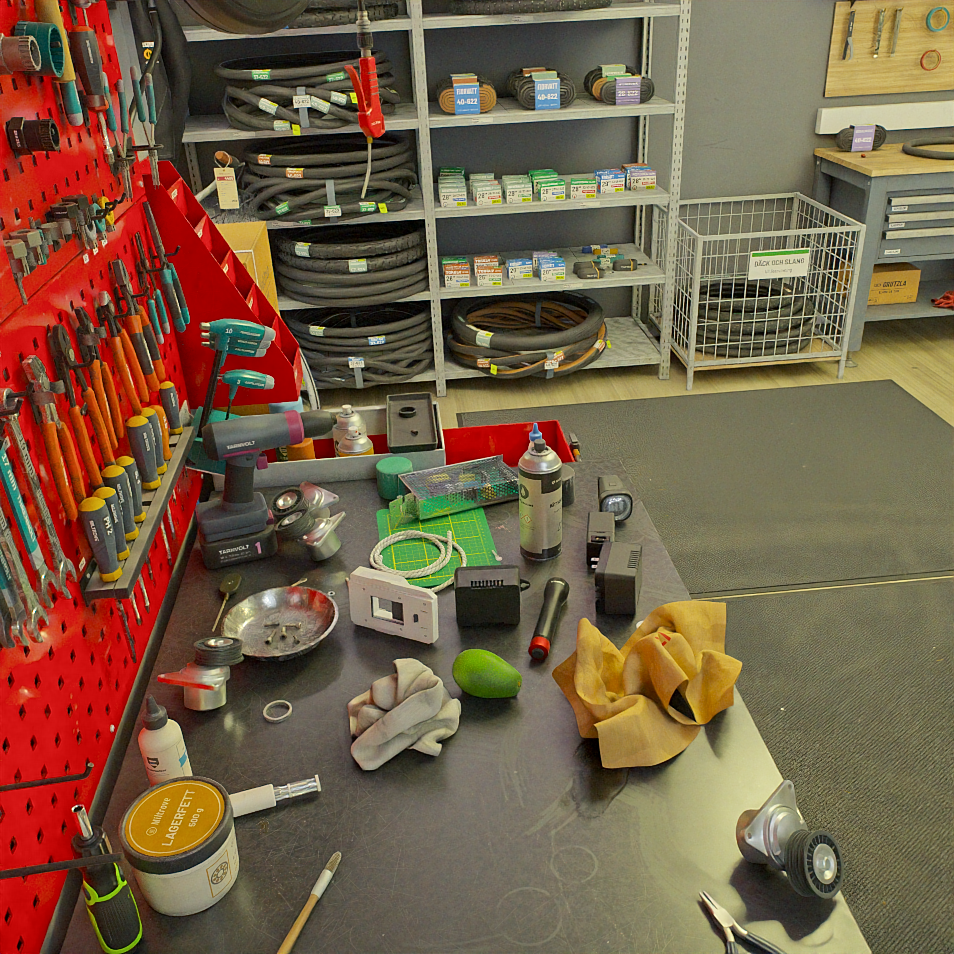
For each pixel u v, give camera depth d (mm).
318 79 3511
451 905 893
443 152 4370
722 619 1179
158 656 1249
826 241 4312
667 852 935
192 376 1603
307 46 4108
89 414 1069
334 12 3405
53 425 942
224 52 4089
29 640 887
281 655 1179
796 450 3657
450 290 4075
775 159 4525
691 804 988
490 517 1533
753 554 3025
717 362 4190
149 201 1461
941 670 2493
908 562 2945
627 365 4318
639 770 1033
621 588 1257
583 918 874
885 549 3016
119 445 1204
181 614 1332
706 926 861
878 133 4343
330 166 4270
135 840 873
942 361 4412
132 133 1386
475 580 1254
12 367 899
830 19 4250
